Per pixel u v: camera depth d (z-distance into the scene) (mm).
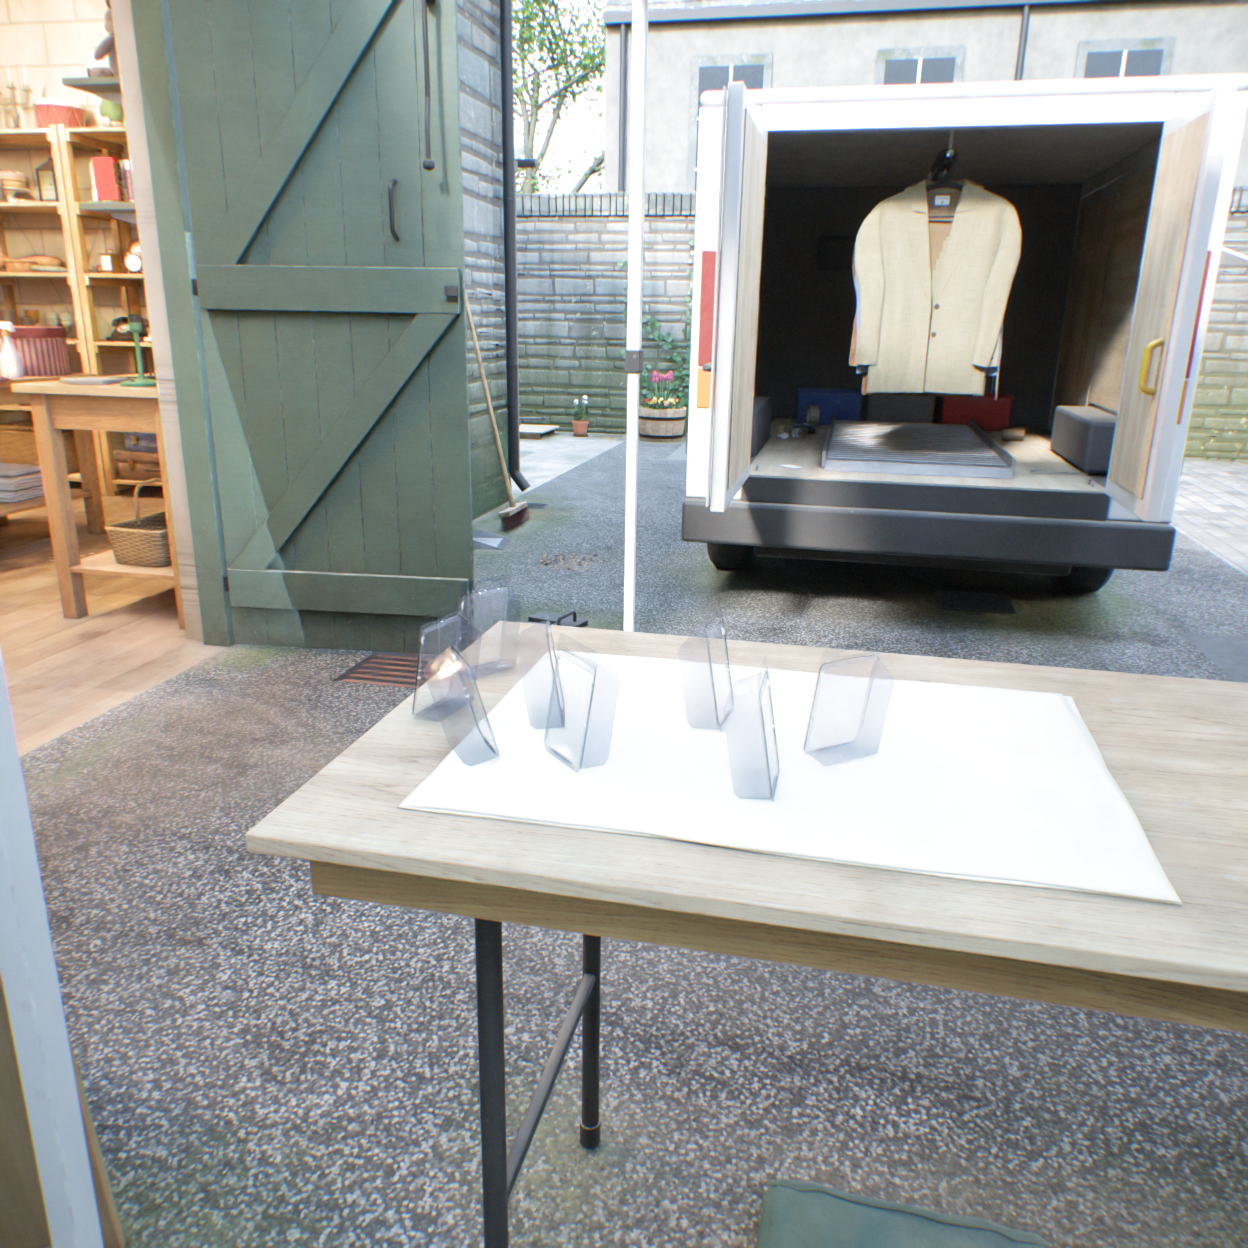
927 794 870
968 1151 1427
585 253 9504
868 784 887
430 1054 1594
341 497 3270
